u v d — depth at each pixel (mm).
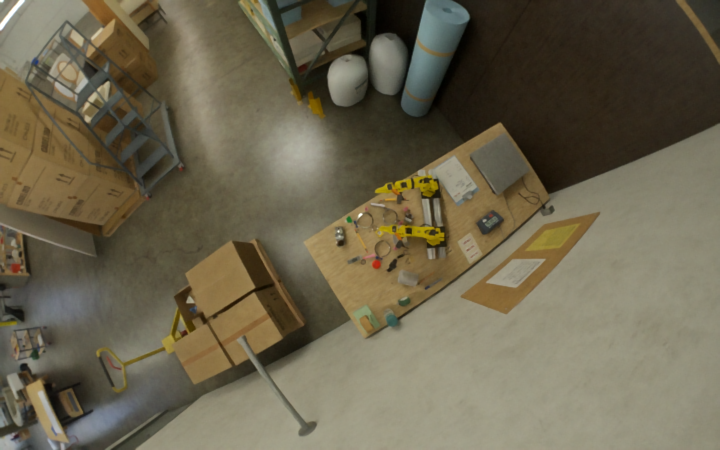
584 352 374
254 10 2005
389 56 2115
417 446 440
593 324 420
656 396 150
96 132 1873
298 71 2291
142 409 2054
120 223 2449
